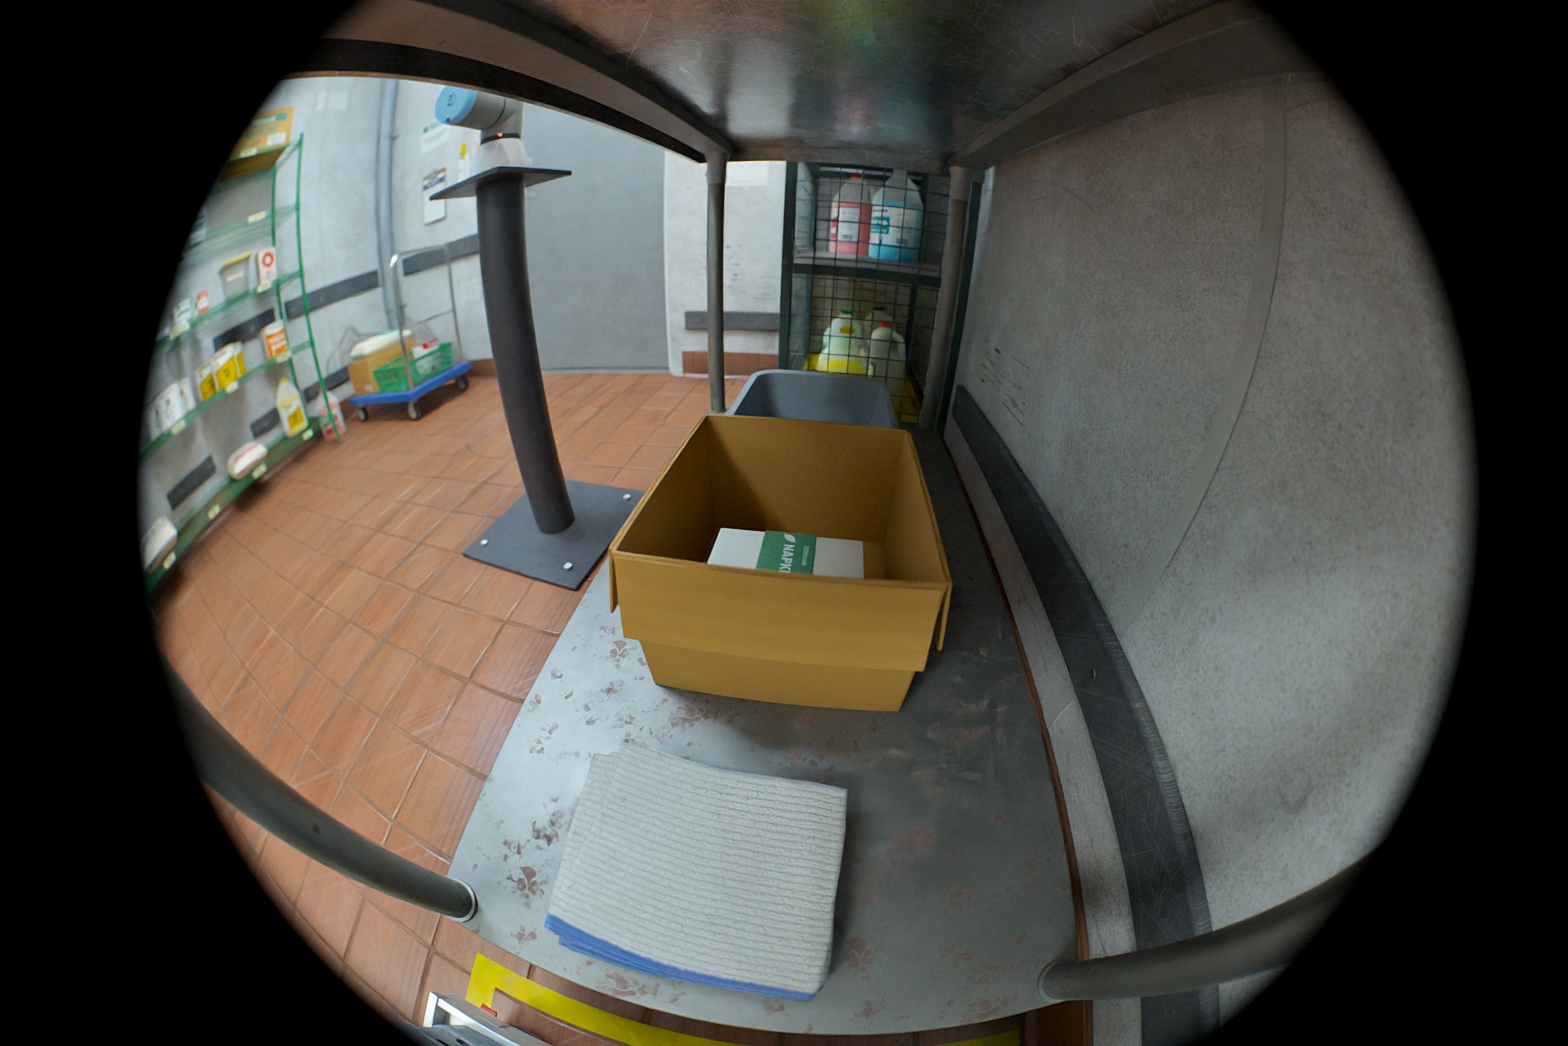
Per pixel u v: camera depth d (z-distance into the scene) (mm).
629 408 1691
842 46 293
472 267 1734
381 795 360
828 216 1611
